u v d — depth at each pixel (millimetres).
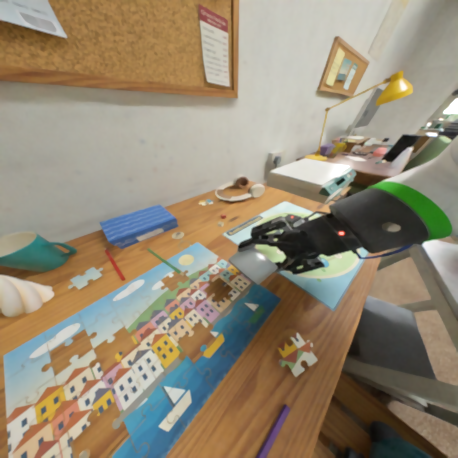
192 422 178
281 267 266
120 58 296
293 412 186
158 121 408
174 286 313
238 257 242
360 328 556
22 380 200
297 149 1067
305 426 177
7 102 250
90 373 207
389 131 1901
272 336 247
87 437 169
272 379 208
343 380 388
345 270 350
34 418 176
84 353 226
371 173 862
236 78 465
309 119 931
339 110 1147
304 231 210
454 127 1653
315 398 195
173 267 342
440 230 140
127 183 450
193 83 403
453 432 540
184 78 383
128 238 378
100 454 161
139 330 247
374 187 176
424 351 506
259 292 303
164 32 314
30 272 332
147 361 217
